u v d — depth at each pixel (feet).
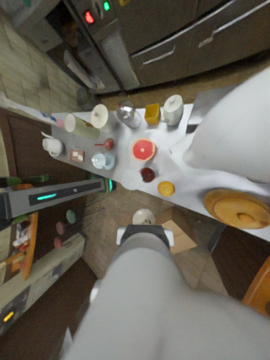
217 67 2.866
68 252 6.518
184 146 0.763
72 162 2.069
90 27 2.658
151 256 0.226
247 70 2.837
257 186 0.771
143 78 3.465
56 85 4.150
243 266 2.302
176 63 2.841
